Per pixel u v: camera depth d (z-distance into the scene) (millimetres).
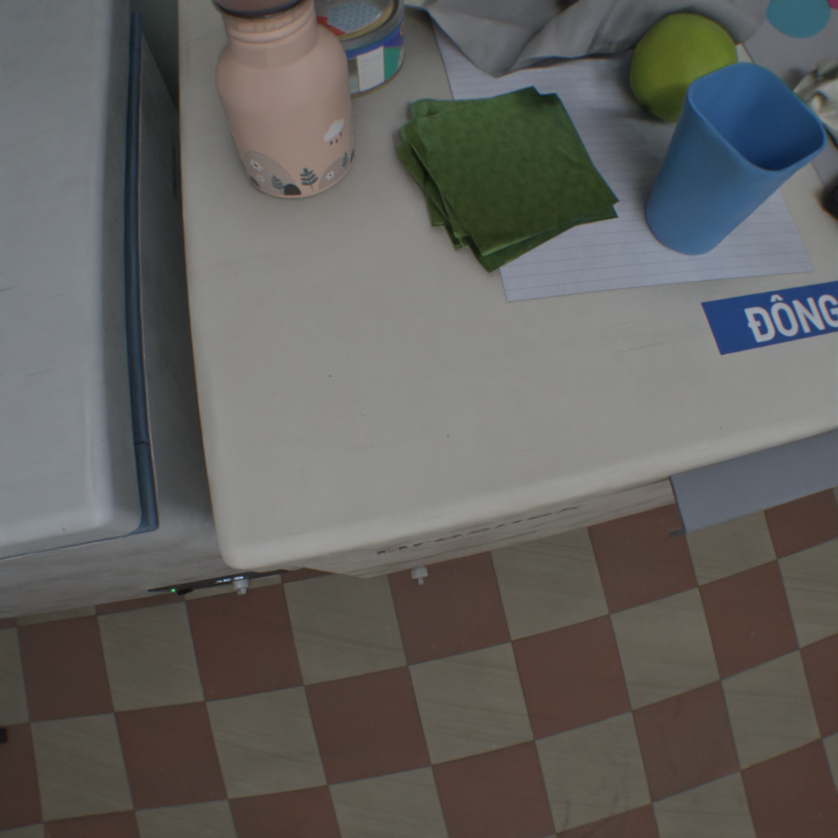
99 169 376
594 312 324
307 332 316
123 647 1071
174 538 449
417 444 302
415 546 454
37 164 370
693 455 306
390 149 350
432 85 366
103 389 337
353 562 488
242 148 303
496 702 1067
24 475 311
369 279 326
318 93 267
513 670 1084
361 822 998
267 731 1041
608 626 1109
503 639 1100
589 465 301
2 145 375
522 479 298
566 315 323
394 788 1019
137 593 923
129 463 355
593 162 351
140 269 439
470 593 1122
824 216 350
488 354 315
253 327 317
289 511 291
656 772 1031
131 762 1010
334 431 303
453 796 1016
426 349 315
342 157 324
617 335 321
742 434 308
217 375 309
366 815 1003
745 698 1070
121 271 395
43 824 969
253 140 289
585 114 362
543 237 333
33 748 1007
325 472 297
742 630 1107
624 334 321
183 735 1031
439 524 297
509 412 307
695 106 269
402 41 350
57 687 1041
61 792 986
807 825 1000
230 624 1093
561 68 374
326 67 263
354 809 1005
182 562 597
